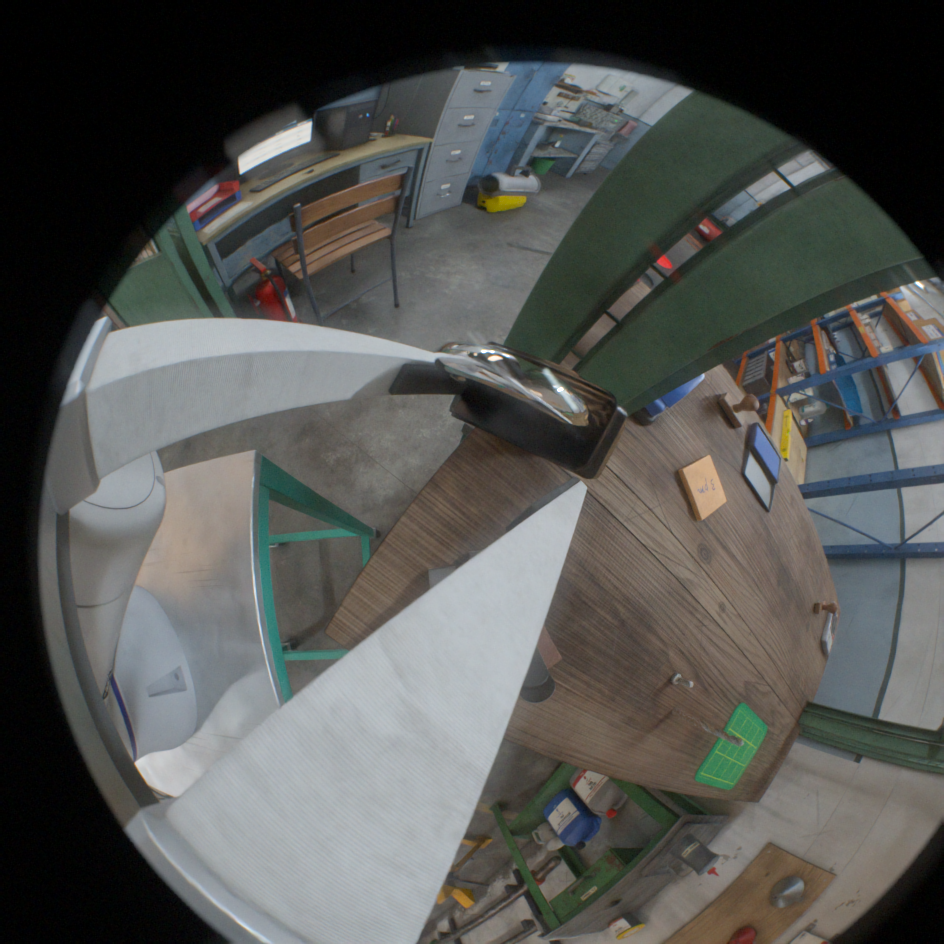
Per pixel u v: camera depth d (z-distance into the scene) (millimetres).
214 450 848
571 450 83
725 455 439
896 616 575
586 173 1641
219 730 177
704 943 273
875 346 608
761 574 472
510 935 744
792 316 93
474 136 526
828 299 65
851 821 292
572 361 342
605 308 151
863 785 352
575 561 337
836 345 1271
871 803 270
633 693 365
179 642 167
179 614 170
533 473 322
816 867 259
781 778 670
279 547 996
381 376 57
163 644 140
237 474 202
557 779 1157
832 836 313
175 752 135
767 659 492
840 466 1144
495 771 1285
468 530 299
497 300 1317
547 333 178
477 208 1257
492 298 1308
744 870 479
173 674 150
